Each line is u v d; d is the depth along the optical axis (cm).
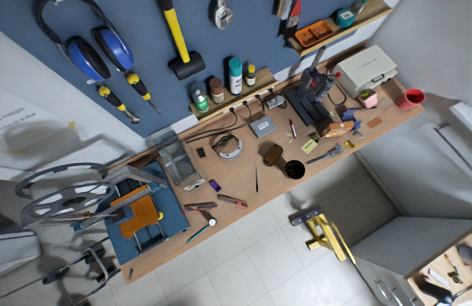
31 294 172.2
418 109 122.9
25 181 45.8
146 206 95.3
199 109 85.0
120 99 66.7
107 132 82.4
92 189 52.9
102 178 63.3
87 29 44.4
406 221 170.8
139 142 101.6
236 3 57.5
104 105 65.5
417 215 173.1
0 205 193.7
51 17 39.5
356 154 203.3
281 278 174.4
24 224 62.0
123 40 45.9
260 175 111.8
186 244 101.9
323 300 169.6
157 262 99.7
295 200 193.3
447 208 145.2
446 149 126.2
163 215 99.4
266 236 184.2
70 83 53.2
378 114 122.1
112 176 65.7
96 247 182.5
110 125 79.7
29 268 177.9
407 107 119.0
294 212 190.1
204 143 117.5
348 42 123.2
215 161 114.3
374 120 120.8
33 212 62.6
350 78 118.4
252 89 90.9
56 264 178.7
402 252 135.8
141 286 173.4
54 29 41.4
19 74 48.0
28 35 40.1
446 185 137.5
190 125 113.2
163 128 95.9
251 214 189.8
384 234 170.5
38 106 57.4
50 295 171.9
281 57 94.2
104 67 47.5
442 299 96.0
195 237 102.9
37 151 72.1
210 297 170.7
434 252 119.8
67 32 43.0
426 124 129.5
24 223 61.7
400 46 120.7
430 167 141.4
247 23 66.0
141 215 94.1
